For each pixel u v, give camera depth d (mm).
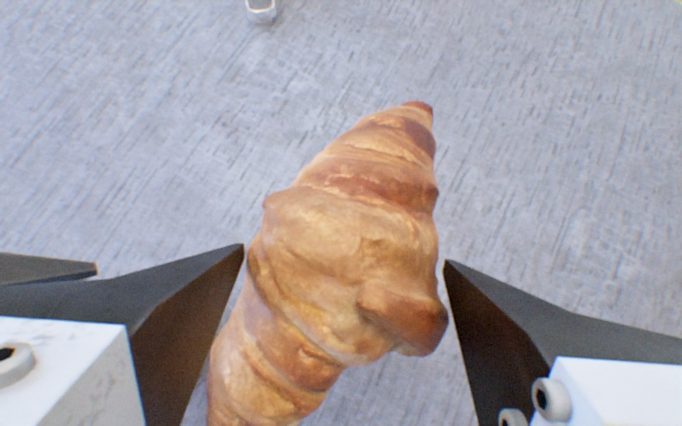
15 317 57
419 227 108
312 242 92
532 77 359
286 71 334
